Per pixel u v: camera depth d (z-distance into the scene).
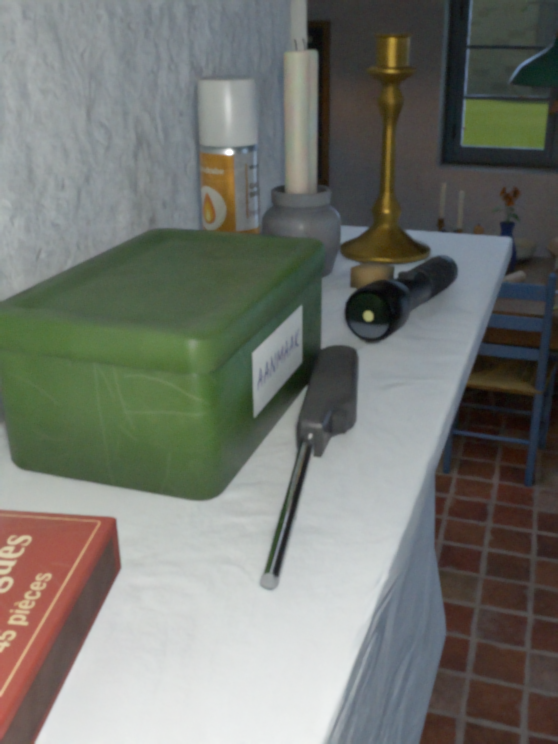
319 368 0.519
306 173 0.746
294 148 0.734
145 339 0.390
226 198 0.618
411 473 0.446
